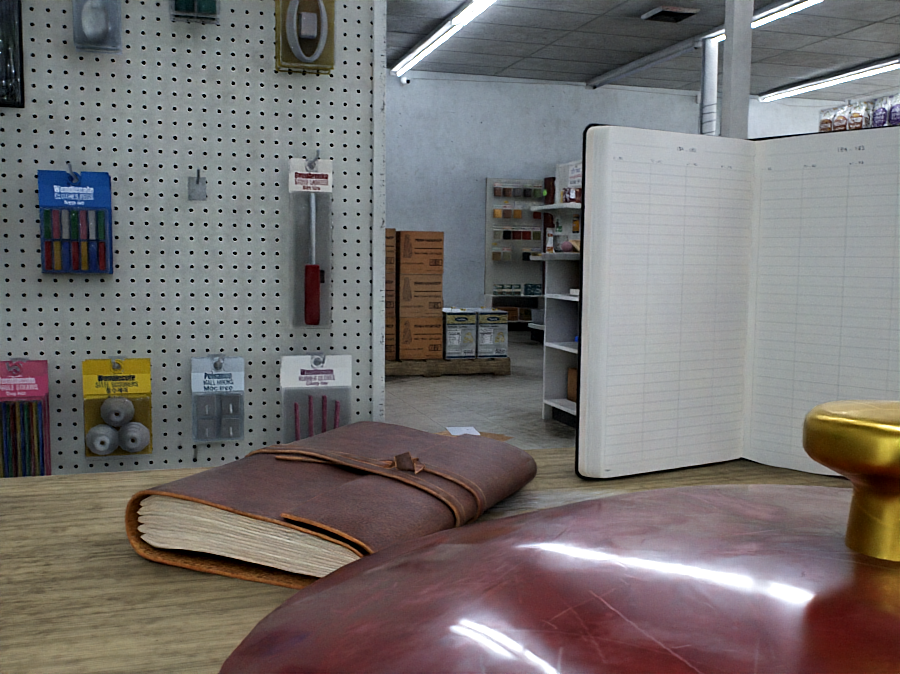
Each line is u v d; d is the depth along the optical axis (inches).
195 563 15.57
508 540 7.99
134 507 16.02
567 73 423.40
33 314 62.67
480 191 433.98
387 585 7.86
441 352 264.74
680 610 6.08
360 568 9.06
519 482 19.69
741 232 23.55
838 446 6.63
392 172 420.89
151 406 65.46
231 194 65.76
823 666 5.28
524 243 441.40
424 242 260.37
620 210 21.44
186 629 13.02
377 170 68.36
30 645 12.43
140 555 15.88
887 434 6.40
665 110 458.29
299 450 18.33
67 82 61.99
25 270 62.28
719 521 7.97
